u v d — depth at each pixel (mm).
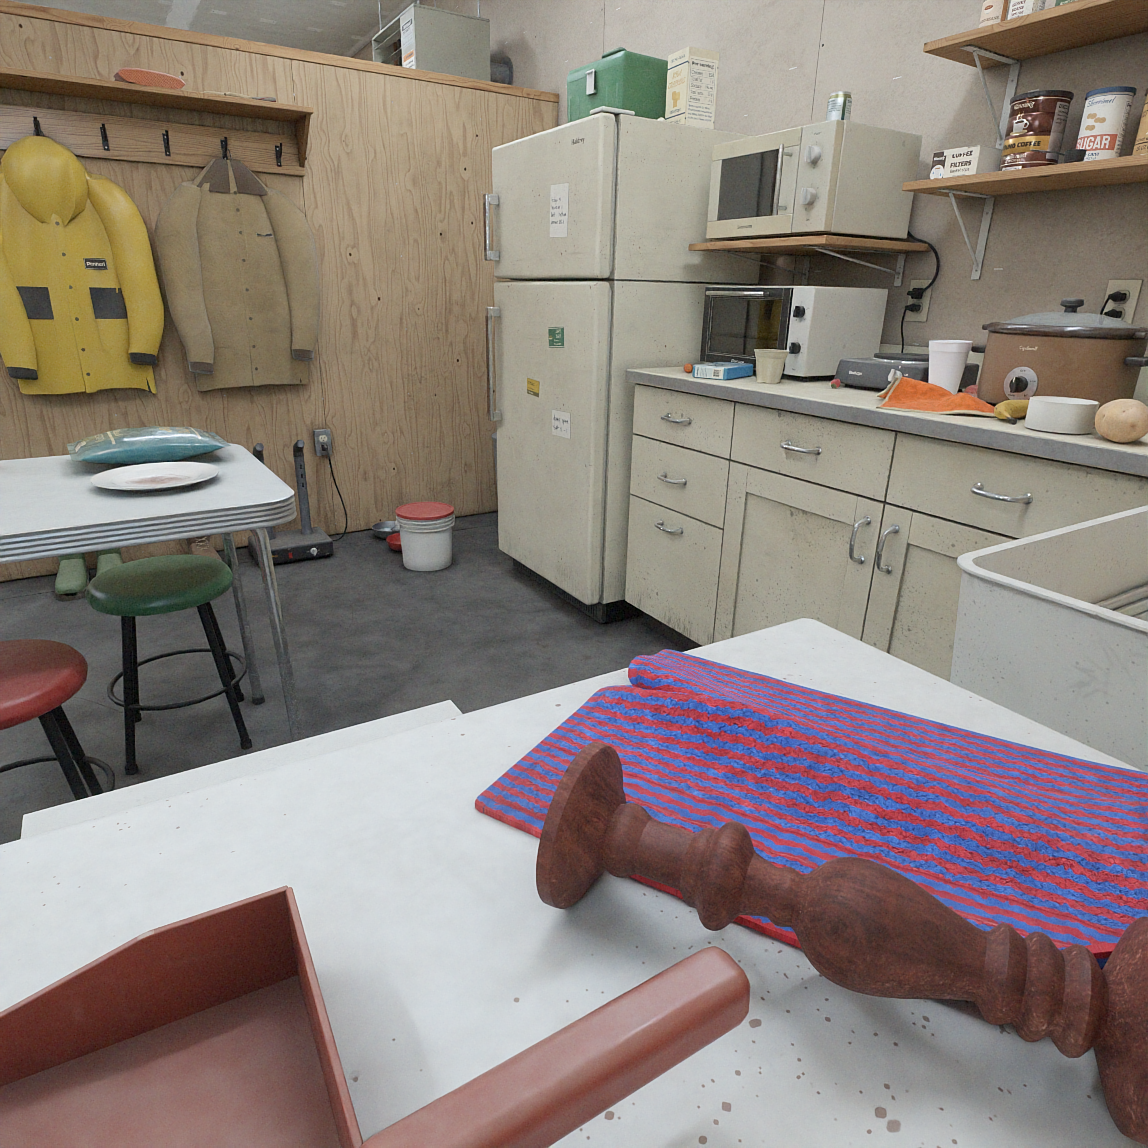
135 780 1795
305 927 336
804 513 1867
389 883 362
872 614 1733
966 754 468
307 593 2915
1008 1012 262
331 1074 232
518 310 2663
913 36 2043
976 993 269
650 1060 226
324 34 5240
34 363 2708
